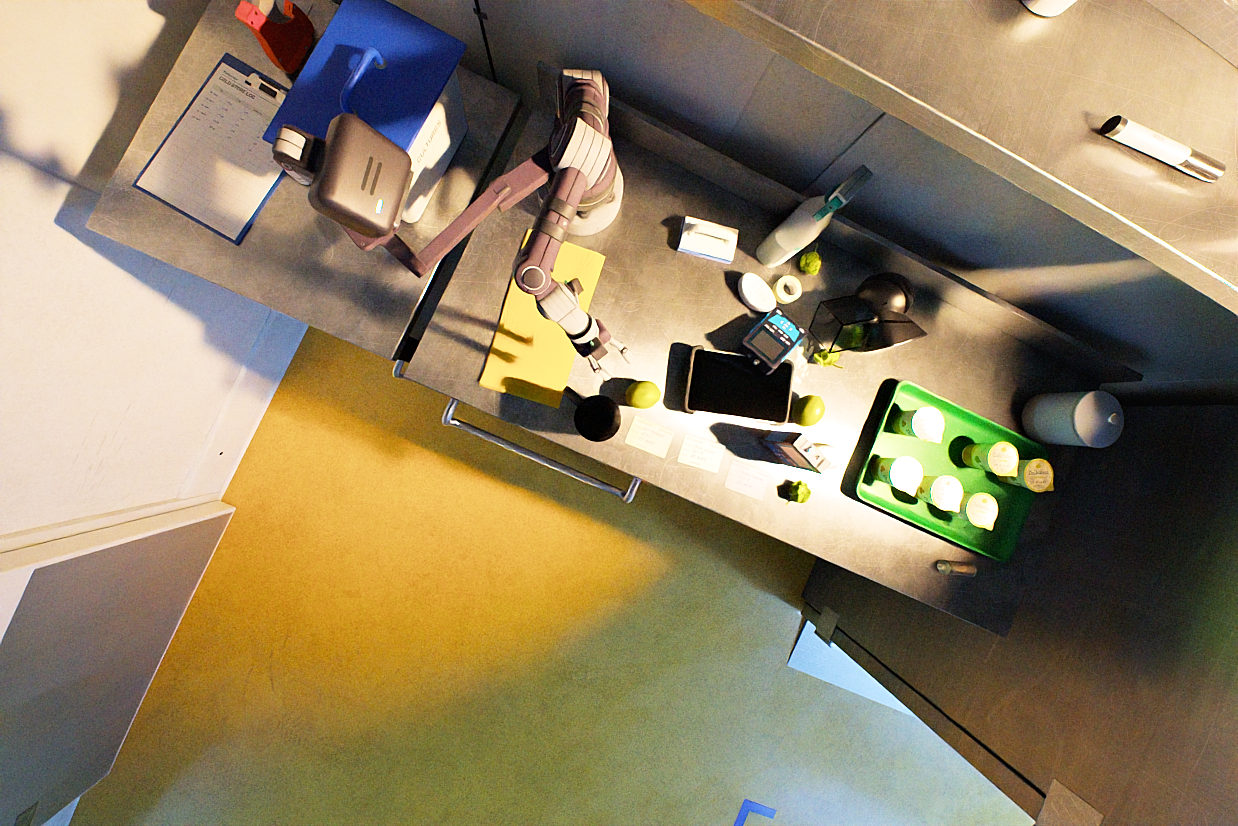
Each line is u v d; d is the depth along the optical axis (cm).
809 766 178.9
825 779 179.5
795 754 178.4
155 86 88.1
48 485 101.7
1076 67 39.0
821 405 80.8
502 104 84.8
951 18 37.8
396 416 164.5
